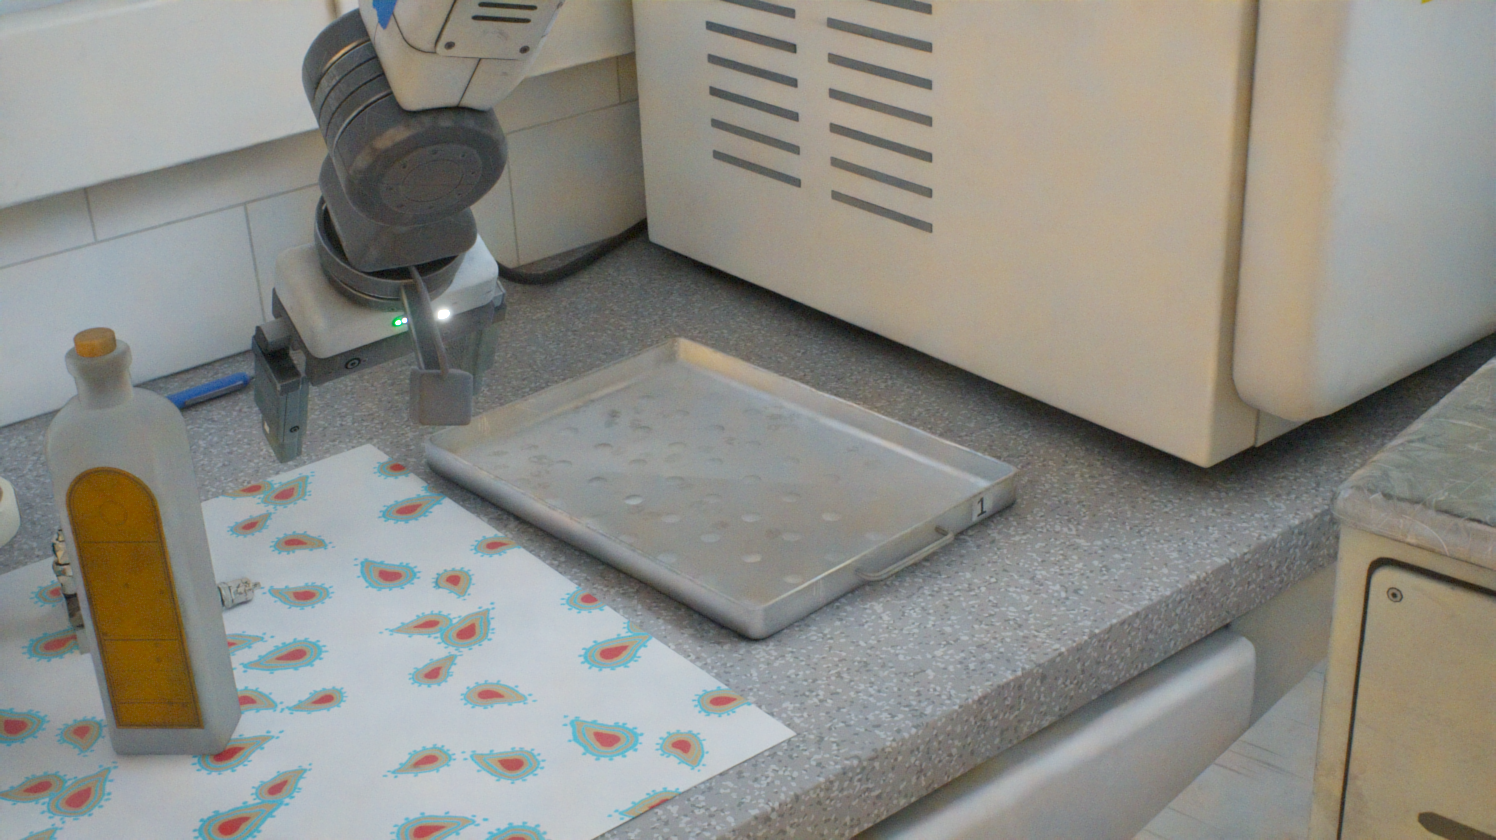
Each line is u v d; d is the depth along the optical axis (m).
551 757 0.853
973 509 1.017
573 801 0.824
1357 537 0.622
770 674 0.906
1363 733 0.645
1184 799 0.859
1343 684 0.647
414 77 0.761
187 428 1.180
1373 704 0.638
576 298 1.342
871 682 0.896
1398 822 0.649
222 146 1.177
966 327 1.154
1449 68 0.969
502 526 1.049
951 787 0.926
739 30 1.232
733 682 0.902
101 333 0.791
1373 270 0.985
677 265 1.390
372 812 0.823
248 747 0.871
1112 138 1.016
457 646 0.940
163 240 1.220
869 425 1.116
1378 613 0.624
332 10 1.194
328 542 1.040
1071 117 1.034
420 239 0.847
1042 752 0.949
